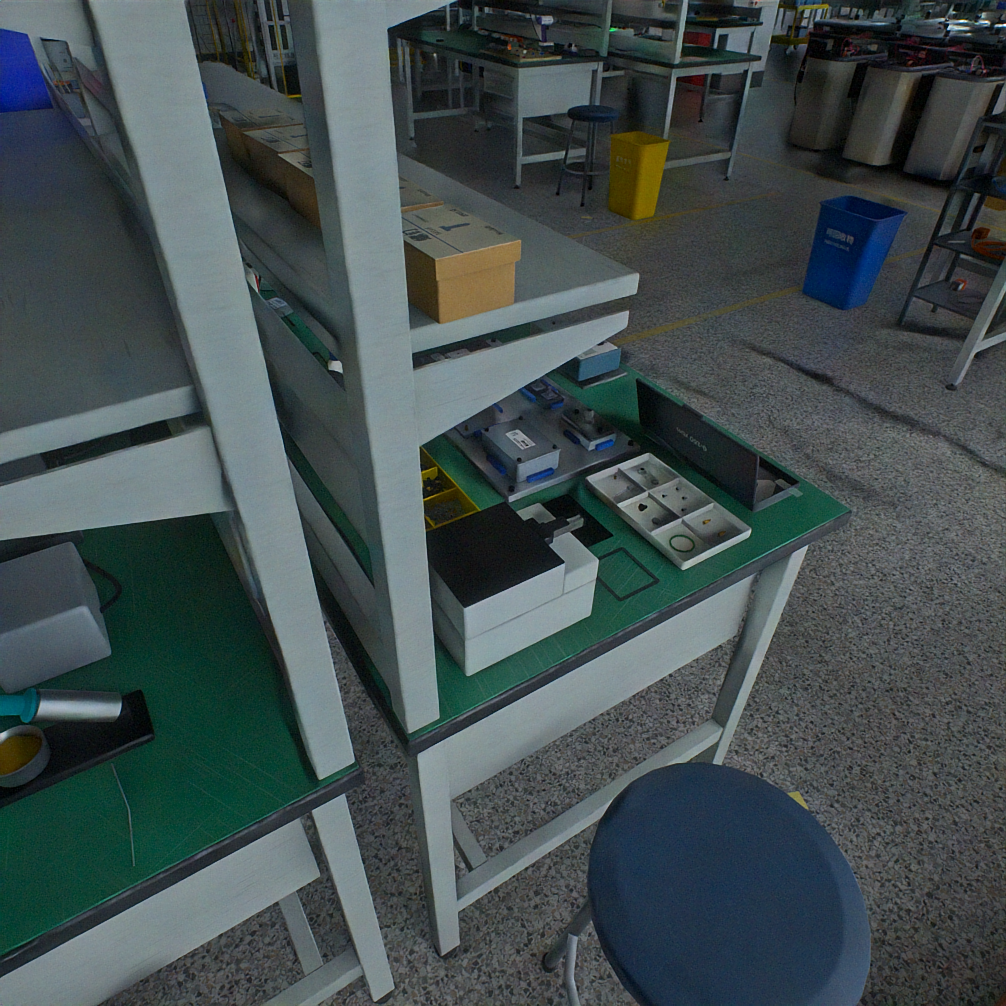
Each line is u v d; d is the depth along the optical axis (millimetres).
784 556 1011
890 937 1308
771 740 1624
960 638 1866
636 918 826
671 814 924
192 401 464
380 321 460
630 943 809
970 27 8319
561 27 5186
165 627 864
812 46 8431
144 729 741
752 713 1679
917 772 1566
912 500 2318
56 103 1162
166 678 806
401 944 1290
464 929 1310
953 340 3235
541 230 703
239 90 1272
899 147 5520
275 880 903
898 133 5420
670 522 1009
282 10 7129
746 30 6549
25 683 782
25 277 595
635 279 620
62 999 797
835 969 788
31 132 1001
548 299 580
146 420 455
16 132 1000
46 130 1012
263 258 619
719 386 2883
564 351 590
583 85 4915
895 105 5277
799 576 2038
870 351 3140
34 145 944
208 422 458
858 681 1755
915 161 5306
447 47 5114
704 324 3335
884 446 2560
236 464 461
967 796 1524
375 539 590
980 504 2306
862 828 1467
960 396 2844
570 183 5153
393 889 1363
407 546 591
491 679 810
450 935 1213
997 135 3113
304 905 1339
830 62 5559
